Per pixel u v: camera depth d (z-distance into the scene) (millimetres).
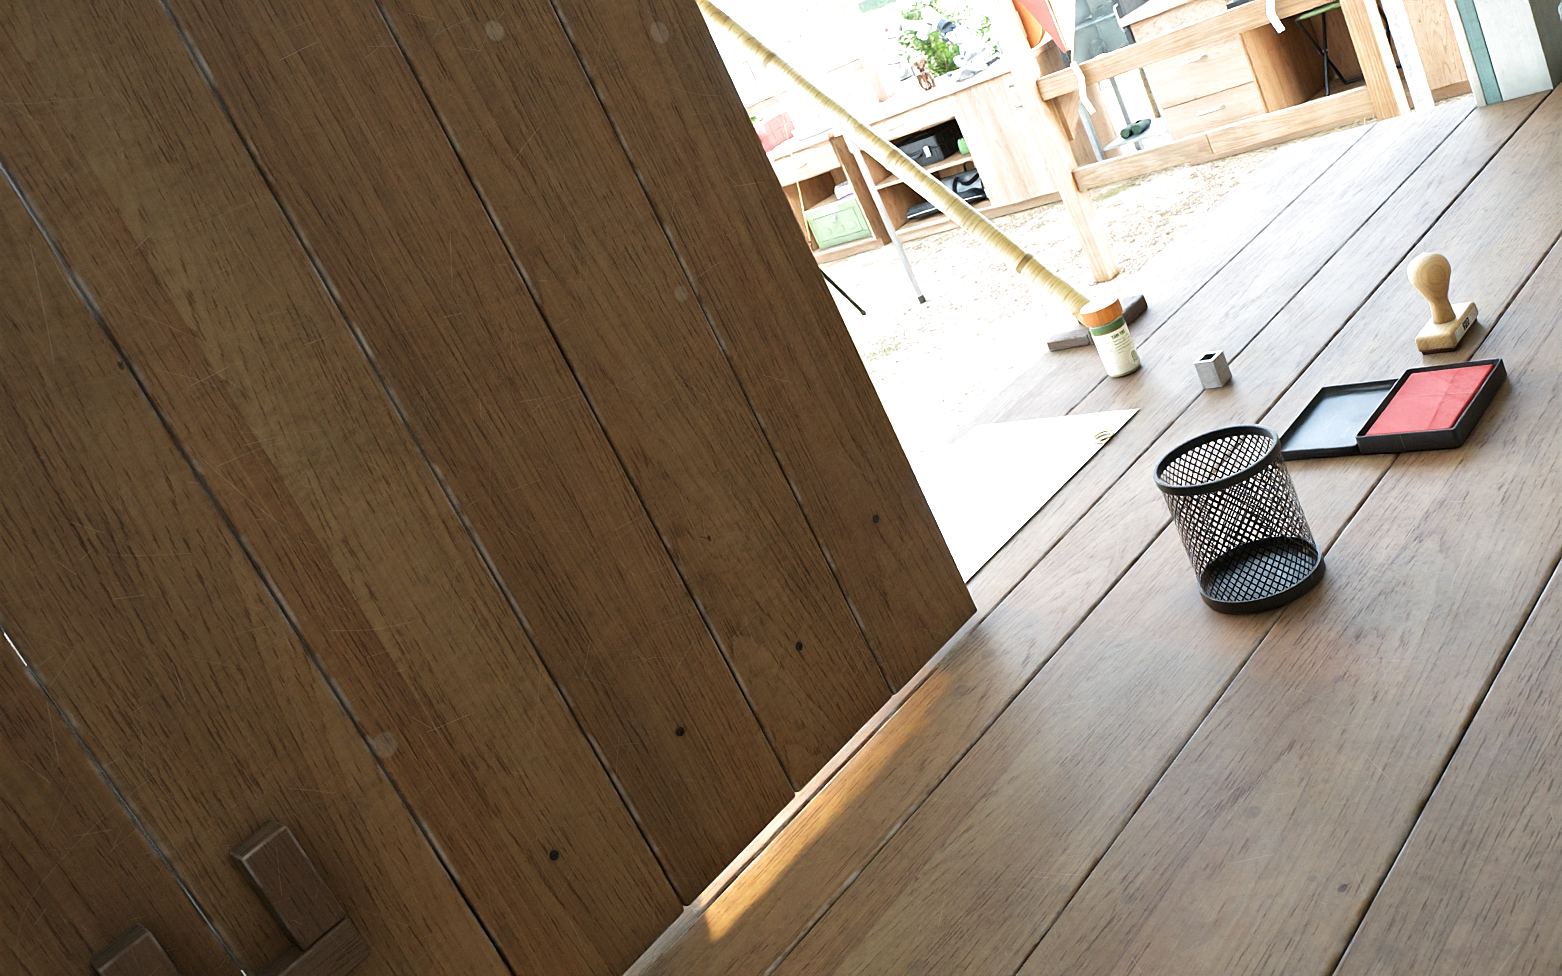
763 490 928
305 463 725
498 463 799
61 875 636
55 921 633
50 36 660
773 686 921
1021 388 1524
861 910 792
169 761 671
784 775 922
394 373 762
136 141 682
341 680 729
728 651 899
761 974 779
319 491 729
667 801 859
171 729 672
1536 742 670
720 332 914
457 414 785
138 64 685
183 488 684
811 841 881
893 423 4798
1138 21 6072
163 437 680
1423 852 639
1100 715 864
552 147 839
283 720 708
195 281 695
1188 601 942
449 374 783
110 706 655
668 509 876
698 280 905
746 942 814
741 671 905
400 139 774
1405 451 994
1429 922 600
